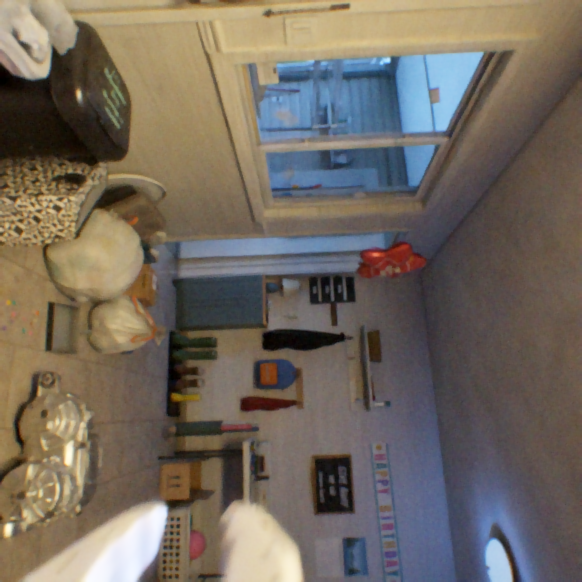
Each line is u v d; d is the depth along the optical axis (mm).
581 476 1967
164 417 3747
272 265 4314
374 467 4007
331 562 3815
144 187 2587
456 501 3674
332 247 4295
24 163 1630
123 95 1570
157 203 2780
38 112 1344
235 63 1714
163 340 3811
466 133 2230
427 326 4305
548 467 2236
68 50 1297
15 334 1858
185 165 2414
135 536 94
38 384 2002
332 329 4343
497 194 2672
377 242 4299
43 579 75
